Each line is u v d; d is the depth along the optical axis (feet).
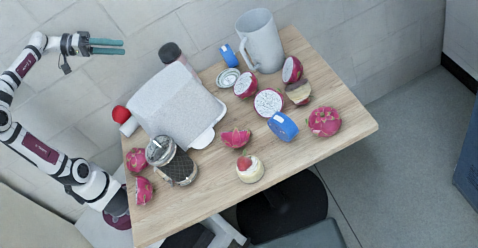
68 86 3.973
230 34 4.225
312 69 3.733
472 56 4.988
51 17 3.338
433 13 5.045
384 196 5.009
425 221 4.555
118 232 3.835
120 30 3.718
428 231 4.458
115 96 4.307
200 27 4.026
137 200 3.284
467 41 4.931
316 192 5.432
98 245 3.824
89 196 3.368
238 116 3.716
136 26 3.751
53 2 3.241
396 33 5.103
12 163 4.468
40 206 4.959
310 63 3.799
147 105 3.340
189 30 4.007
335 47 4.918
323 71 3.657
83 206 5.599
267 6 4.107
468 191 4.168
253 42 3.535
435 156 5.053
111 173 5.260
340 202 5.222
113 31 3.698
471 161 3.774
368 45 5.097
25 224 4.454
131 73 4.154
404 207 4.793
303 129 3.307
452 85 5.653
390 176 5.157
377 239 4.676
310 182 5.576
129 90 4.316
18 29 3.288
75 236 5.419
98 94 4.200
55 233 4.979
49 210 5.398
